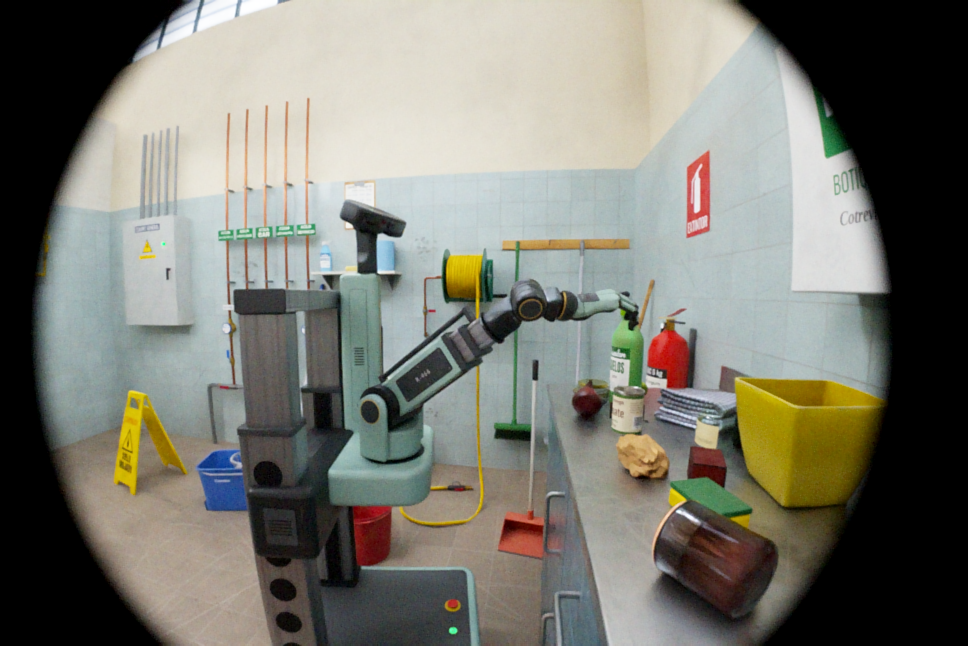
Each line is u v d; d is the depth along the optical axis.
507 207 2.409
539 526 1.867
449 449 2.648
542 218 2.381
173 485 2.198
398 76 2.439
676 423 0.870
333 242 2.629
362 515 1.828
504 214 2.417
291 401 0.759
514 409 2.457
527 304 0.743
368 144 2.523
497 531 1.886
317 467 0.850
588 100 2.261
